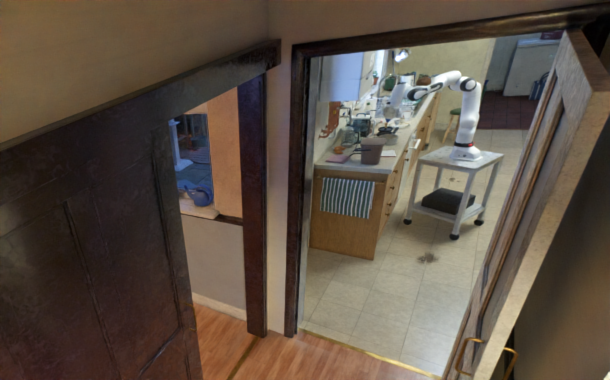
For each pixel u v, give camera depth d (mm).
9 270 946
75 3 991
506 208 1519
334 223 3422
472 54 5038
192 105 1353
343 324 2800
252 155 2133
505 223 1511
